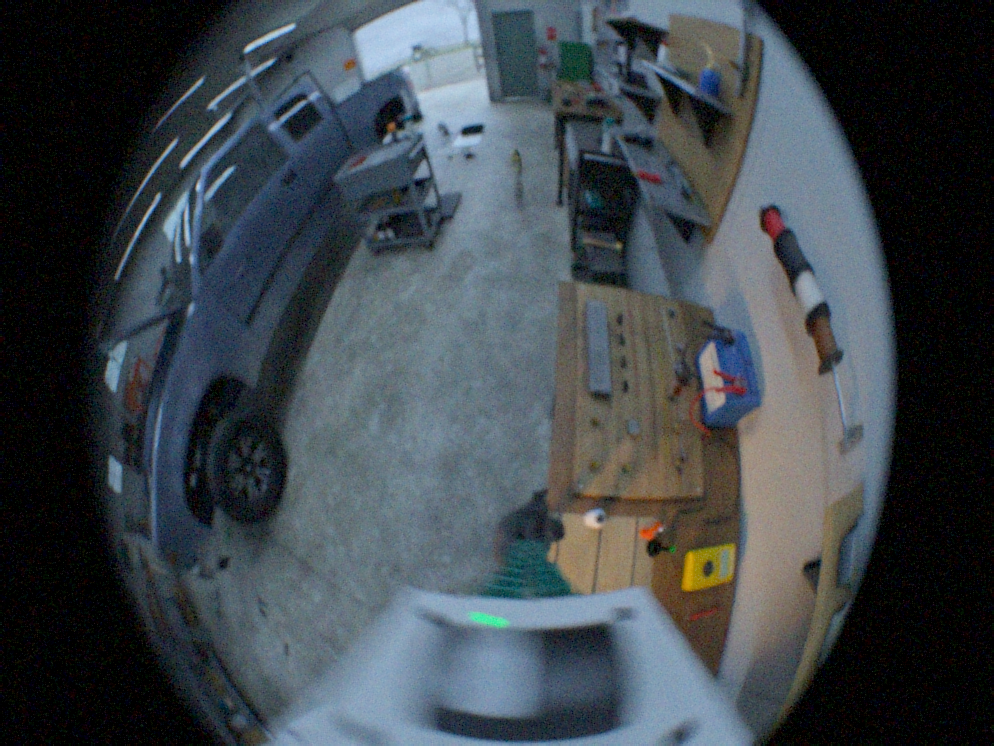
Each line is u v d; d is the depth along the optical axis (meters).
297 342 2.266
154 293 2.582
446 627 0.050
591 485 0.576
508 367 1.781
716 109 0.401
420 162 1.901
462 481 1.531
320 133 1.539
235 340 1.199
